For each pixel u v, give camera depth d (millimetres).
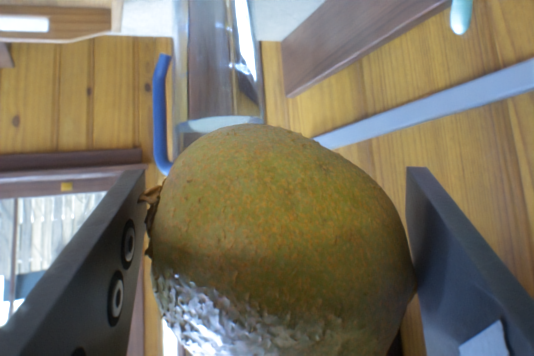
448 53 444
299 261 78
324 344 80
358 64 591
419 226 95
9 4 533
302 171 85
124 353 90
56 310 62
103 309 79
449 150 441
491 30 402
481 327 66
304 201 82
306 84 680
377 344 84
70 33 548
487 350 64
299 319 78
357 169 93
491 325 63
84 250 74
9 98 2045
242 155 86
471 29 422
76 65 2179
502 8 387
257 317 77
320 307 78
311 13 672
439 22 457
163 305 88
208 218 80
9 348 54
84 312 71
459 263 74
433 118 448
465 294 72
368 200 87
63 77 2146
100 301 78
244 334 79
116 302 84
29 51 2121
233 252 78
